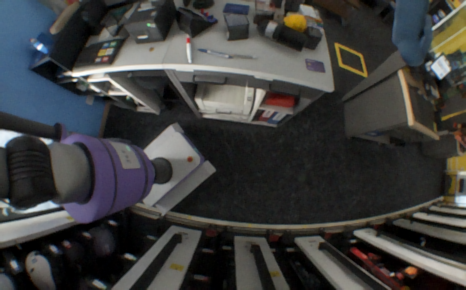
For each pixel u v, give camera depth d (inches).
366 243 38.71
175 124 47.22
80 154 11.42
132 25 15.27
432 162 53.41
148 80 29.17
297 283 38.31
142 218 46.58
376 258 27.29
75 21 14.47
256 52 19.99
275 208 48.66
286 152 51.22
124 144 21.22
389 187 50.41
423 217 36.59
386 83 30.67
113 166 15.02
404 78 23.37
